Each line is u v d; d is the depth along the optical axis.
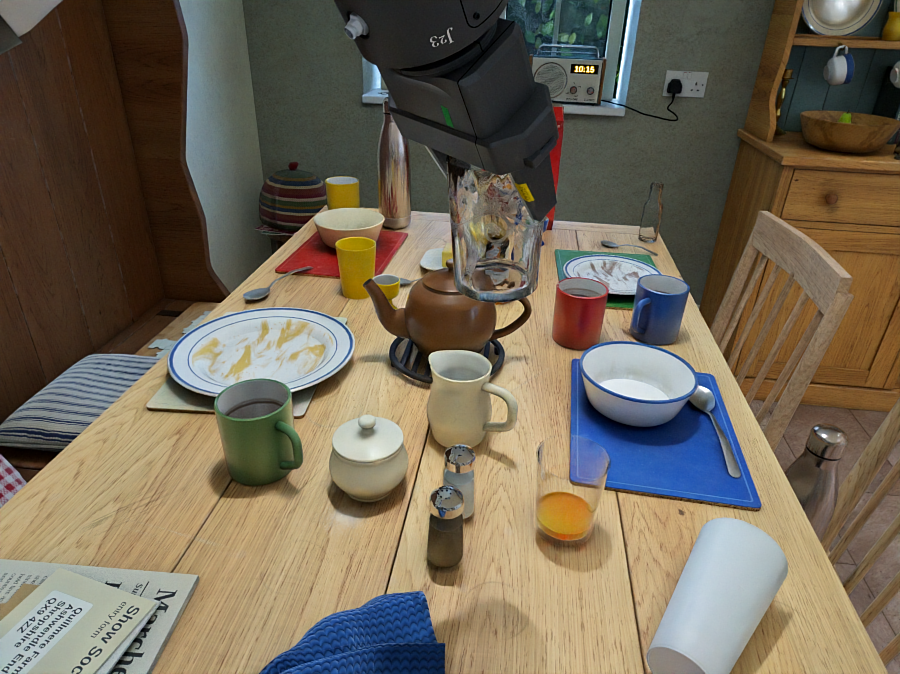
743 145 2.238
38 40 1.283
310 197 2.287
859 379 2.173
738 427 0.828
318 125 2.457
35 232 1.318
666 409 0.767
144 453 0.745
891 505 1.789
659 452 0.767
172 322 1.678
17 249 1.275
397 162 1.417
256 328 0.999
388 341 1.008
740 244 2.182
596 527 0.661
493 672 0.514
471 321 0.862
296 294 1.157
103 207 1.525
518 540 0.642
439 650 0.501
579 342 0.991
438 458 0.753
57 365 1.416
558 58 2.232
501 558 0.620
